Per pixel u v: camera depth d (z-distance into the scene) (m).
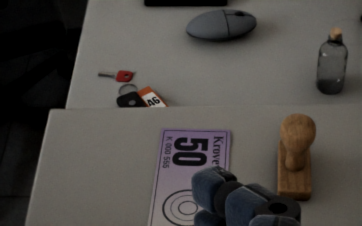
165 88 0.965
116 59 1.014
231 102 0.938
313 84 0.954
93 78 0.988
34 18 1.503
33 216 0.612
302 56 0.996
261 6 1.084
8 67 2.159
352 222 0.588
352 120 0.672
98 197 0.624
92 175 0.642
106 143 0.669
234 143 0.660
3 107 1.848
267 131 0.669
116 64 1.006
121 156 0.657
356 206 0.600
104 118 0.693
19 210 1.761
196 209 0.607
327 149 0.648
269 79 0.966
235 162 0.644
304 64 0.984
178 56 1.011
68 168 0.650
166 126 0.681
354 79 0.957
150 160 0.651
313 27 1.041
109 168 0.647
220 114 0.688
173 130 0.675
